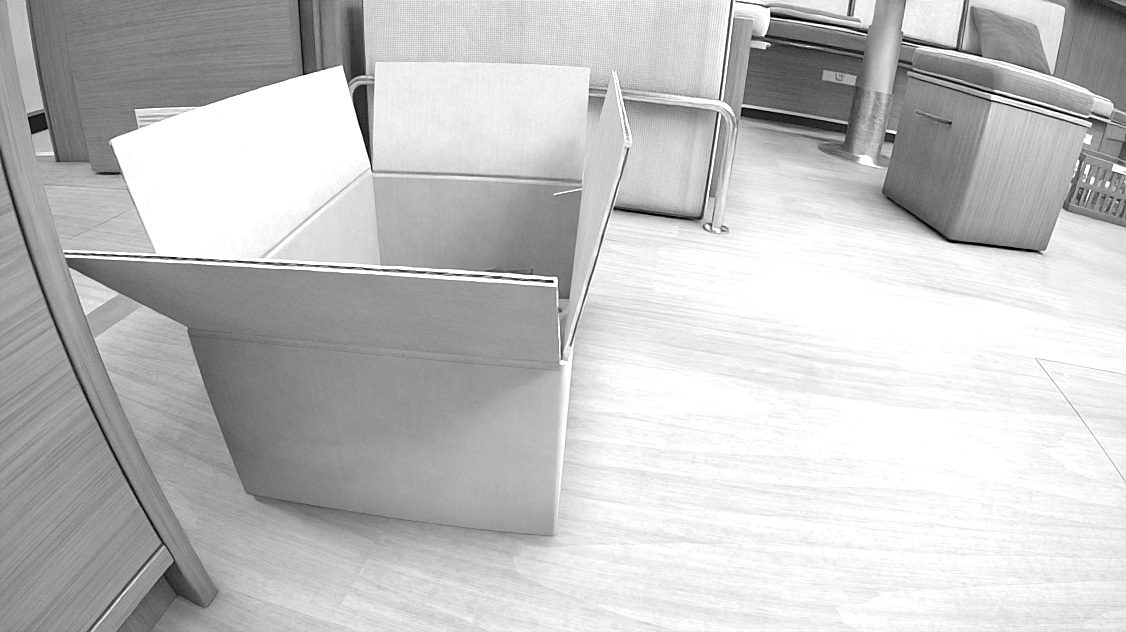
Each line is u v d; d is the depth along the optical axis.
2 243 0.189
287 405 0.397
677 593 0.405
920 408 0.615
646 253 0.962
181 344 0.648
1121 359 0.736
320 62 1.085
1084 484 0.492
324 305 0.277
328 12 1.034
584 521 0.465
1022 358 0.725
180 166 0.370
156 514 0.304
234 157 0.435
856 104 1.777
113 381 0.570
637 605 0.395
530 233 0.741
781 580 0.414
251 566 0.393
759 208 1.227
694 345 0.715
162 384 0.576
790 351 0.714
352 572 0.402
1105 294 0.981
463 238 0.750
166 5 1.046
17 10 1.744
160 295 0.286
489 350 0.341
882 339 0.753
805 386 0.648
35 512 0.216
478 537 0.444
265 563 0.398
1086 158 1.520
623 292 0.831
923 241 1.140
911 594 0.395
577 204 0.713
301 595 0.378
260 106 0.473
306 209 0.546
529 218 0.731
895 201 1.362
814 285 0.894
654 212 1.123
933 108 1.174
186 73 1.124
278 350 0.372
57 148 1.481
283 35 1.037
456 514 0.443
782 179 1.471
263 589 0.377
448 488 0.428
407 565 0.414
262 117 0.477
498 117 0.683
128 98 1.190
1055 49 2.219
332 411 0.396
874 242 1.101
